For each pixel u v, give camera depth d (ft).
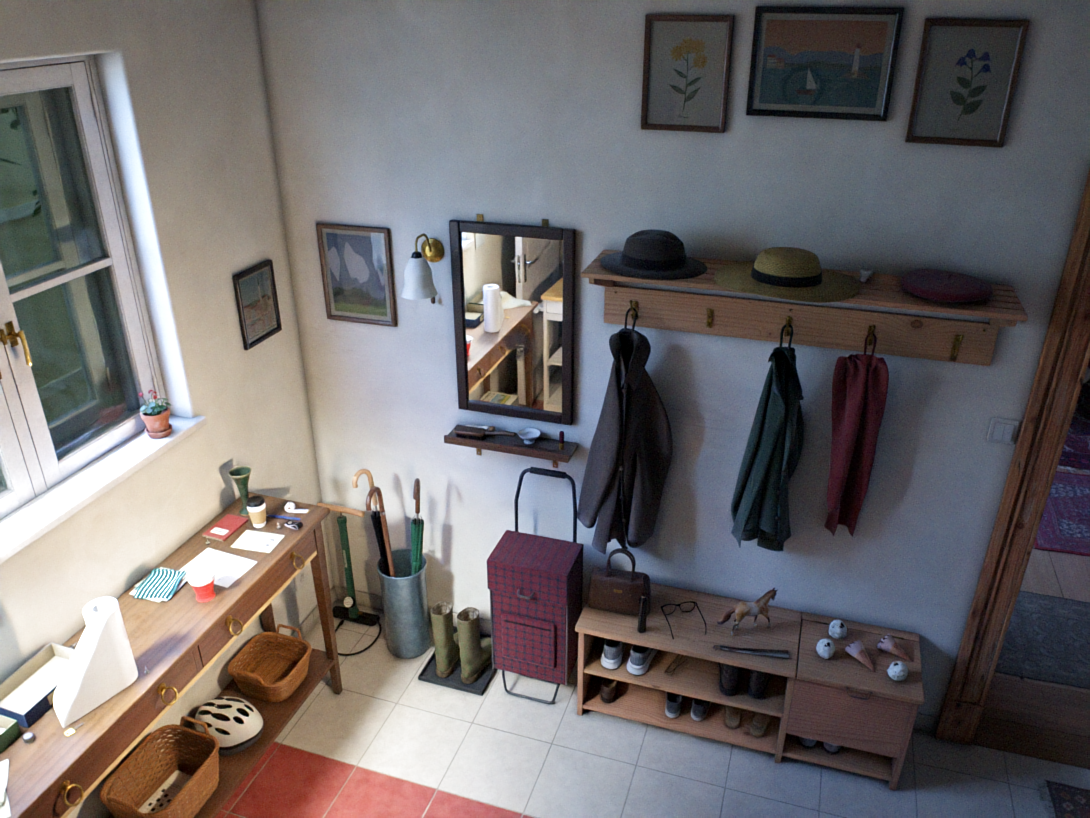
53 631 8.045
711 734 10.574
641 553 11.075
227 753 9.752
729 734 10.571
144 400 9.034
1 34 6.694
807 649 10.033
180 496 9.528
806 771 10.281
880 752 9.830
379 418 11.507
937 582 9.907
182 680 8.246
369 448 11.785
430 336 10.697
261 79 9.853
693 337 9.593
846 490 9.719
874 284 8.298
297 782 10.177
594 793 10.029
